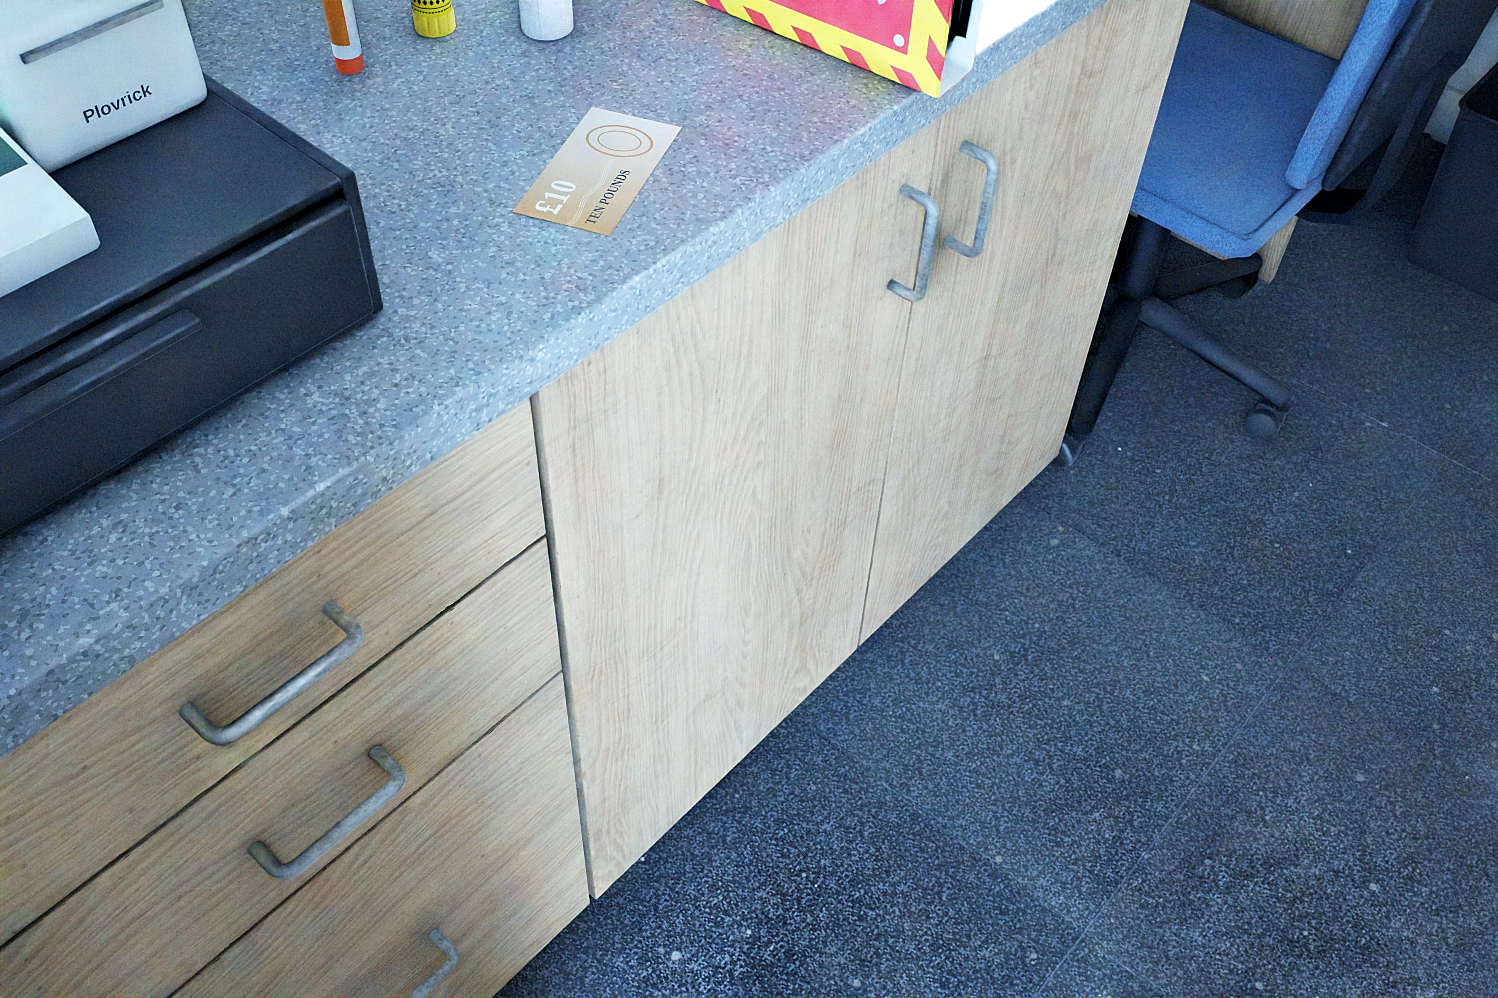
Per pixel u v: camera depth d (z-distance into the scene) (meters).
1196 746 1.718
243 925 0.964
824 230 1.071
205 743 0.829
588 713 1.201
